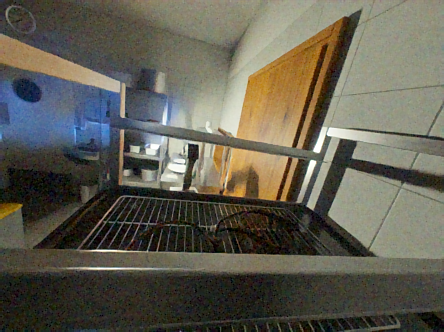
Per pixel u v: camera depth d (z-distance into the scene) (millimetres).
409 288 74
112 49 2367
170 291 52
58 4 2141
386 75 414
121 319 53
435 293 79
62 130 2587
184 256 85
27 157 2618
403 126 367
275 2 1187
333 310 70
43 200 2540
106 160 2782
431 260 123
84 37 2279
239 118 1665
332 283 64
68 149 2330
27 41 2180
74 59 2325
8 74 2288
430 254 303
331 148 544
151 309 53
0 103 2365
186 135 444
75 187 2815
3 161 2570
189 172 1383
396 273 70
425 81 342
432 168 315
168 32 2414
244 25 1869
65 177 2793
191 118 2805
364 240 412
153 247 302
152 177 2637
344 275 64
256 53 1447
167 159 2942
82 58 2336
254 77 1318
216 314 59
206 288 55
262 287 59
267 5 1340
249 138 1215
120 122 410
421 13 363
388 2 433
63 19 2191
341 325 236
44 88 2398
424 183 323
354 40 515
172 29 2317
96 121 2500
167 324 57
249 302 60
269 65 1051
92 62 2367
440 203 300
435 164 312
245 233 352
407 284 73
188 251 308
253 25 1654
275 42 1077
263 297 60
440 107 316
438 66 326
